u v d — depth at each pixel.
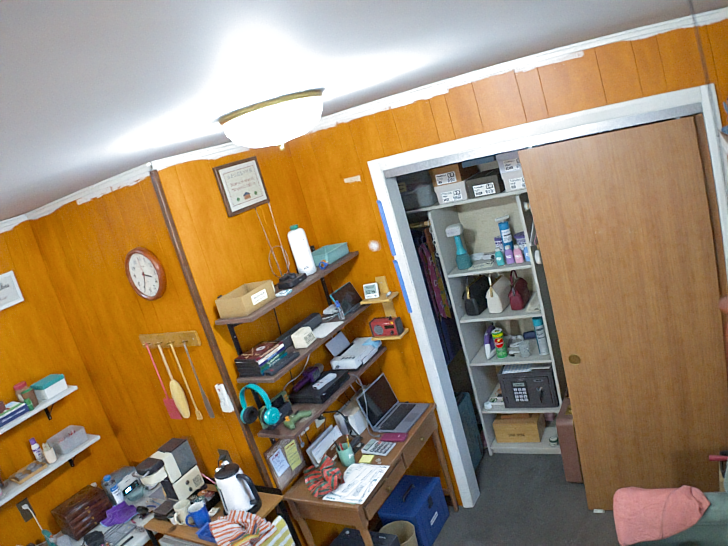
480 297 3.527
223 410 2.506
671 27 2.011
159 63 0.634
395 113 2.693
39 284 2.872
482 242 3.700
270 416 2.353
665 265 2.351
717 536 1.926
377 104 2.707
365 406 3.004
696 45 1.999
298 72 1.061
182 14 0.476
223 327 2.492
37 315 2.840
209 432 2.665
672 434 2.571
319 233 3.132
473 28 1.094
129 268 2.506
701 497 1.936
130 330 2.699
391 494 3.162
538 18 1.169
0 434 2.566
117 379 2.914
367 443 2.851
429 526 3.038
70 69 0.522
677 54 2.044
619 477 2.778
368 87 1.855
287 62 0.911
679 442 2.565
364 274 3.083
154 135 1.359
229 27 0.575
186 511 2.437
